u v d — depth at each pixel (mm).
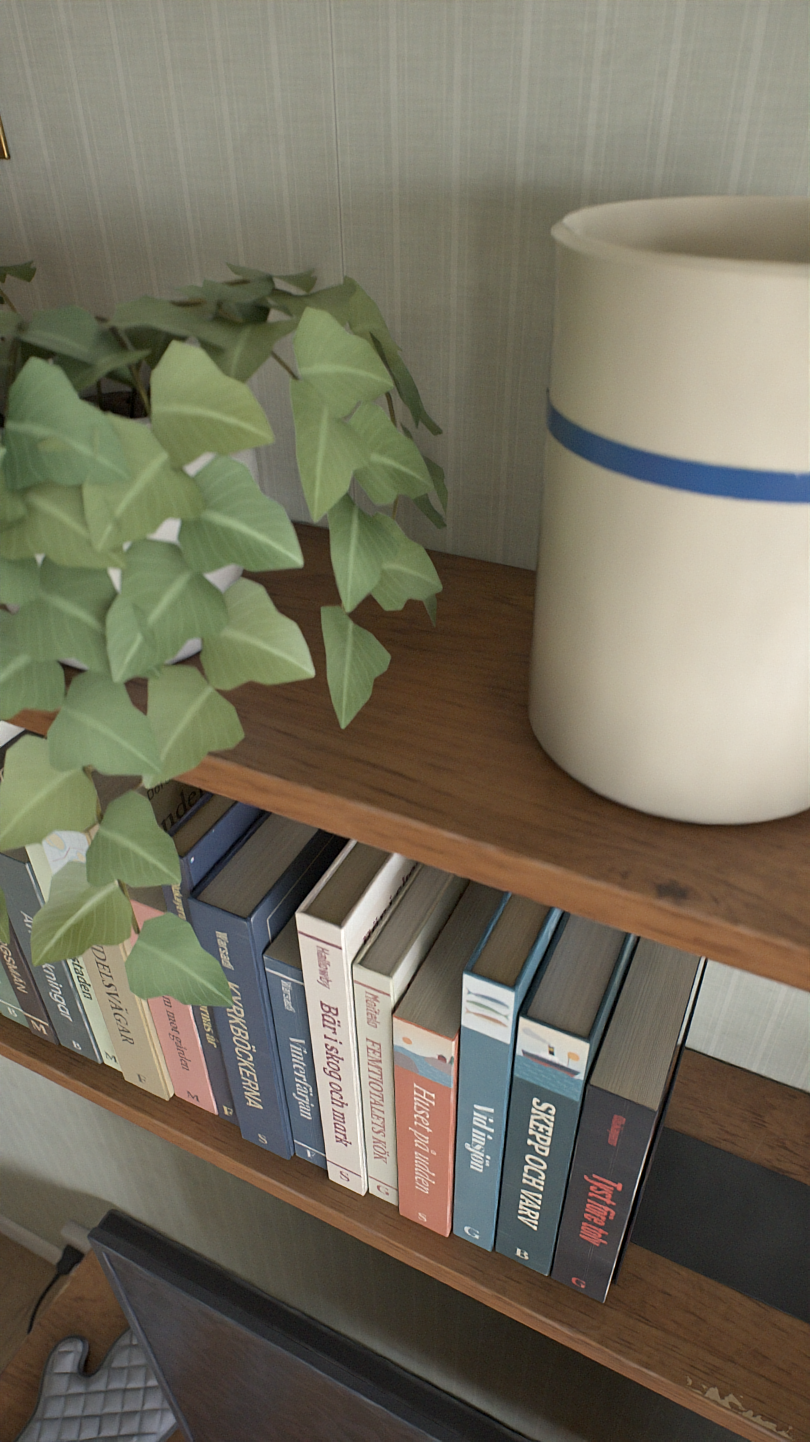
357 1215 493
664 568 240
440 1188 455
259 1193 1038
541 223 350
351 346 289
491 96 334
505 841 283
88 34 388
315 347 282
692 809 282
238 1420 815
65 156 424
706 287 198
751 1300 458
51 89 409
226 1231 1160
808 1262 471
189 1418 908
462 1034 377
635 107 317
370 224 379
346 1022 407
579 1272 450
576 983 371
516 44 322
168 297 441
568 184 339
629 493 236
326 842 451
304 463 264
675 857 277
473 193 355
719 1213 491
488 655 371
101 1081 559
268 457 467
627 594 252
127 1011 502
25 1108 1247
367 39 342
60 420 238
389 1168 475
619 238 274
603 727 281
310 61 355
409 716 337
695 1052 572
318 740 326
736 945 259
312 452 268
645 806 288
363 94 353
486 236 362
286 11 349
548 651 293
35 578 245
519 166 343
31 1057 573
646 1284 464
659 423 221
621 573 250
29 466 238
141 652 252
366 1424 643
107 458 238
